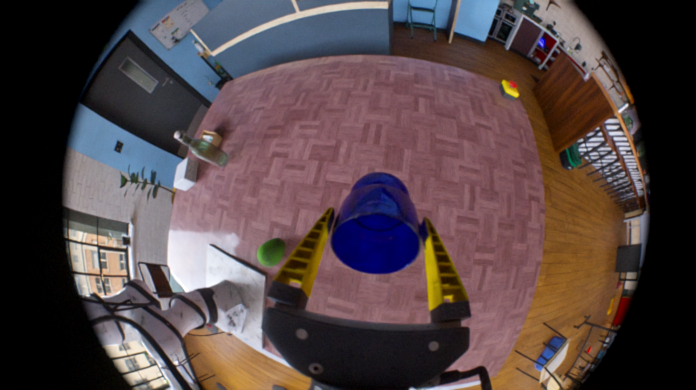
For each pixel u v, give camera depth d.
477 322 0.317
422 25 1.311
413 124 0.472
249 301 0.409
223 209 0.511
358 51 0.773
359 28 0.602
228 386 0.834
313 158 0.492
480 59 1.342
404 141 0.464
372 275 0.400
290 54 0.819
